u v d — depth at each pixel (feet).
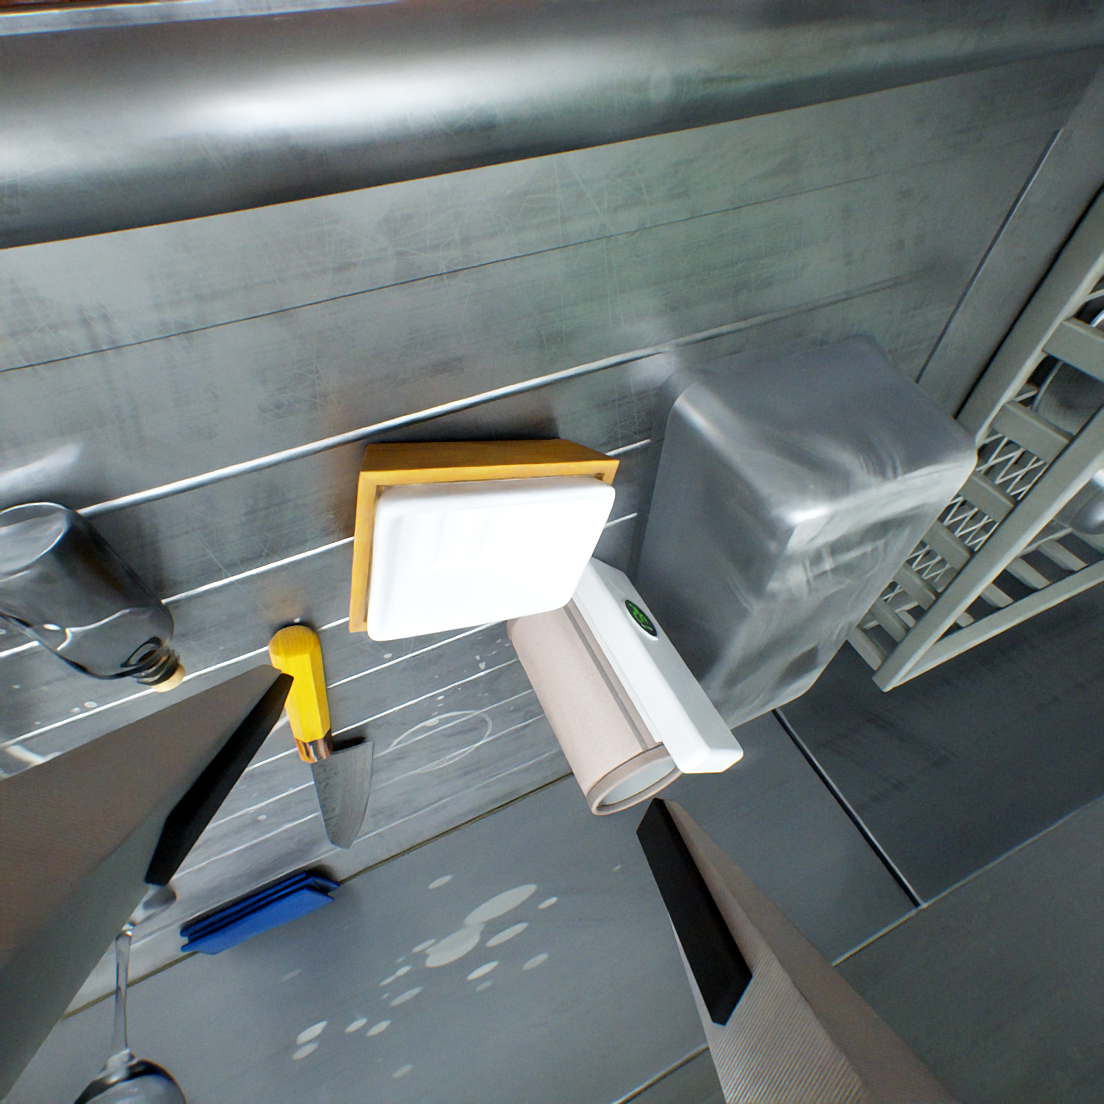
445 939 1.948
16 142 0.456
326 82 0.508
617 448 1.069
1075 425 1.554
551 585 1.052
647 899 2.006
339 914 2.003
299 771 1.418
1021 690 2.453
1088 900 2.073
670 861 0.273
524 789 2.188
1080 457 1.299
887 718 2.390
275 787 1.424
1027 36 0.767
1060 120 0.938
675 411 1.047
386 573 0.805
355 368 0.748
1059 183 1.061
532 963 1.900
